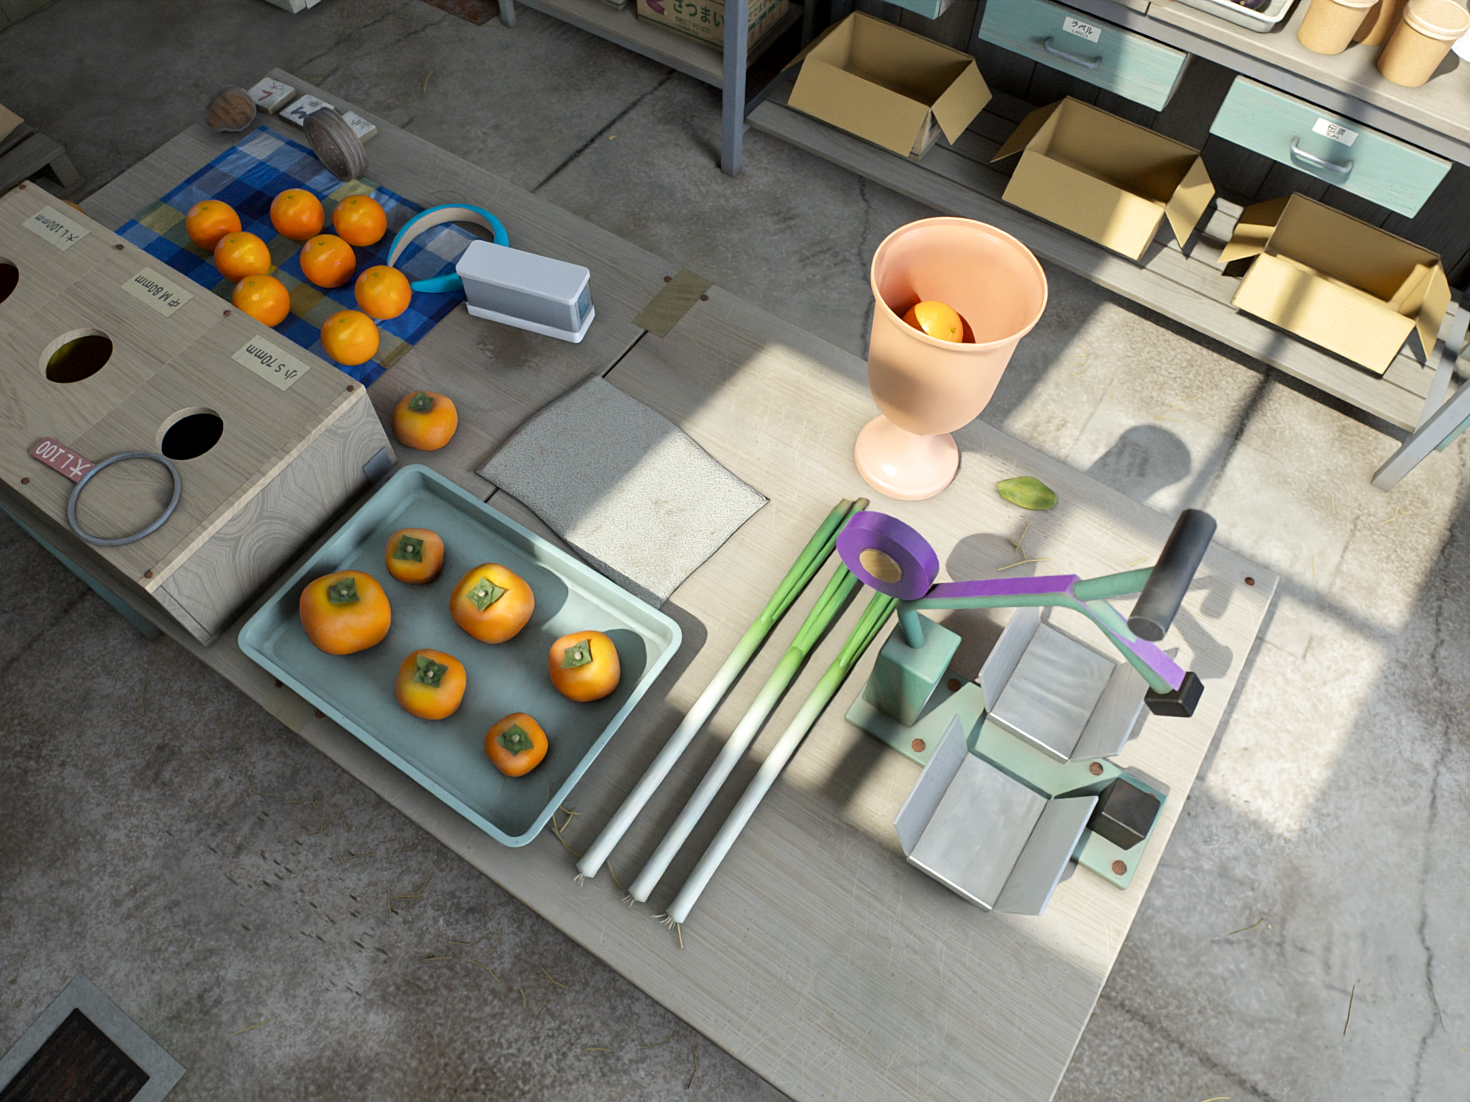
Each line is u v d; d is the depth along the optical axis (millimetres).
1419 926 1695
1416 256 2114
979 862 939
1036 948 930
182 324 1098
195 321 1100
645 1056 1569
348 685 1038
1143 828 927
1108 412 2241
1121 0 1704
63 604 1932
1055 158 2424
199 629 1029
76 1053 1536
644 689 1007
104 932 1633
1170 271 2248
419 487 1154
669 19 2640
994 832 954
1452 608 2013
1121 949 1668
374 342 1228
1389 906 1712
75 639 1896
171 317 1102
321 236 1280
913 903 948
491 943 1647
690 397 1244
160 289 1122
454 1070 1550
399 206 1397
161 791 1755
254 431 1027
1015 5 1827
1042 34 1839
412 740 1010
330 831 1730
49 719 1814
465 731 1017
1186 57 1740
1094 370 2301
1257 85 1693
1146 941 1675
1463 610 2012
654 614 1049
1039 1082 873
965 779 979
